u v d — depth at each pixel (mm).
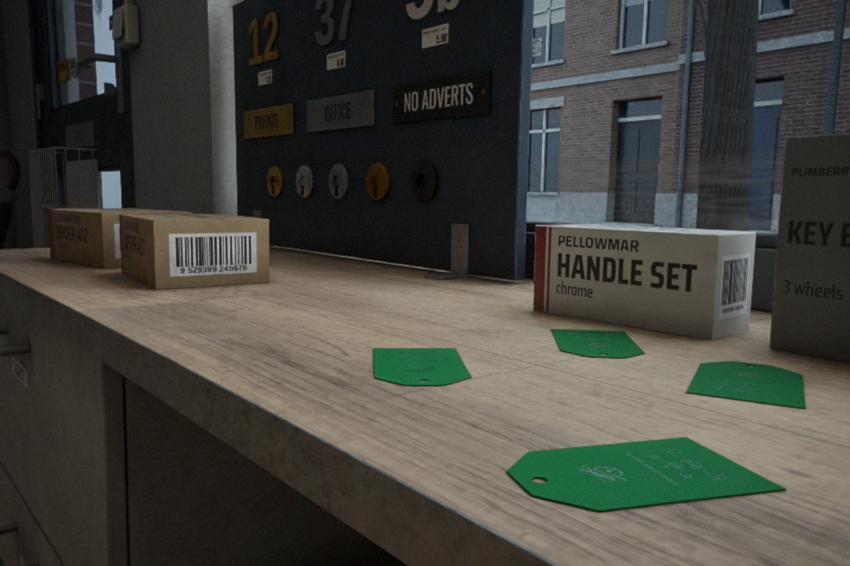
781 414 343
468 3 830
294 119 1160
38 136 2430
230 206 1380
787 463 281
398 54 938
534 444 296
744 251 532
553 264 608
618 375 409
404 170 944
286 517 718
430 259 914
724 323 522
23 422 872
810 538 220
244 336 503
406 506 252
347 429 311
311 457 302
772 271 635
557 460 276
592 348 475
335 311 610
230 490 677
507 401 355
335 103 1055
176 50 1446
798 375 413
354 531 774
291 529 724
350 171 1043
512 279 804
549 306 614
